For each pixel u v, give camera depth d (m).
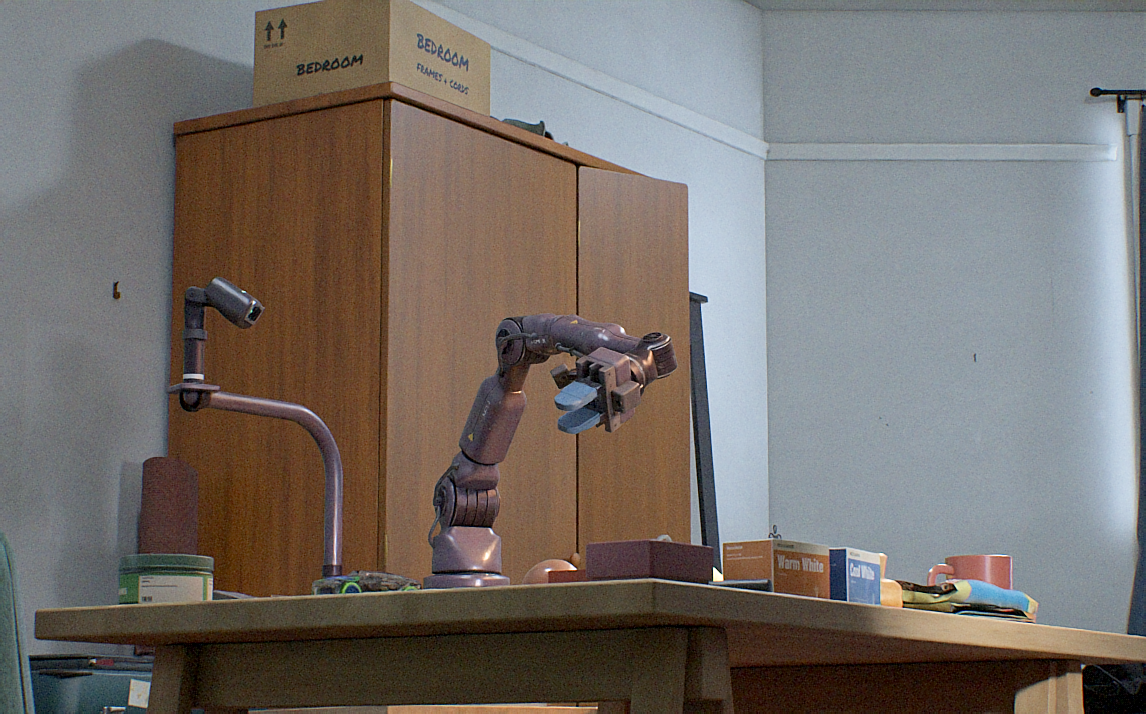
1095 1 7.549
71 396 5.005
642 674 2.260
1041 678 2.961
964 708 3.040
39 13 5.028
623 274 5.575
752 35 7.570
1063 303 7.499
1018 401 7.447
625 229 5.596
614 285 5.556
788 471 7.403
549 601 2.186
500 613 2.213
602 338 3.416
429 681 2.430
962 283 7.505
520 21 6.503
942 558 7.366
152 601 2.538
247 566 5.018
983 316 7.489
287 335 5.044
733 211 7.370
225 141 5.213
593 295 5.518
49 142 5.018
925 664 3.077
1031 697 2.961
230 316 3.434
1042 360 7.469
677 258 5.673
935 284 7.503
